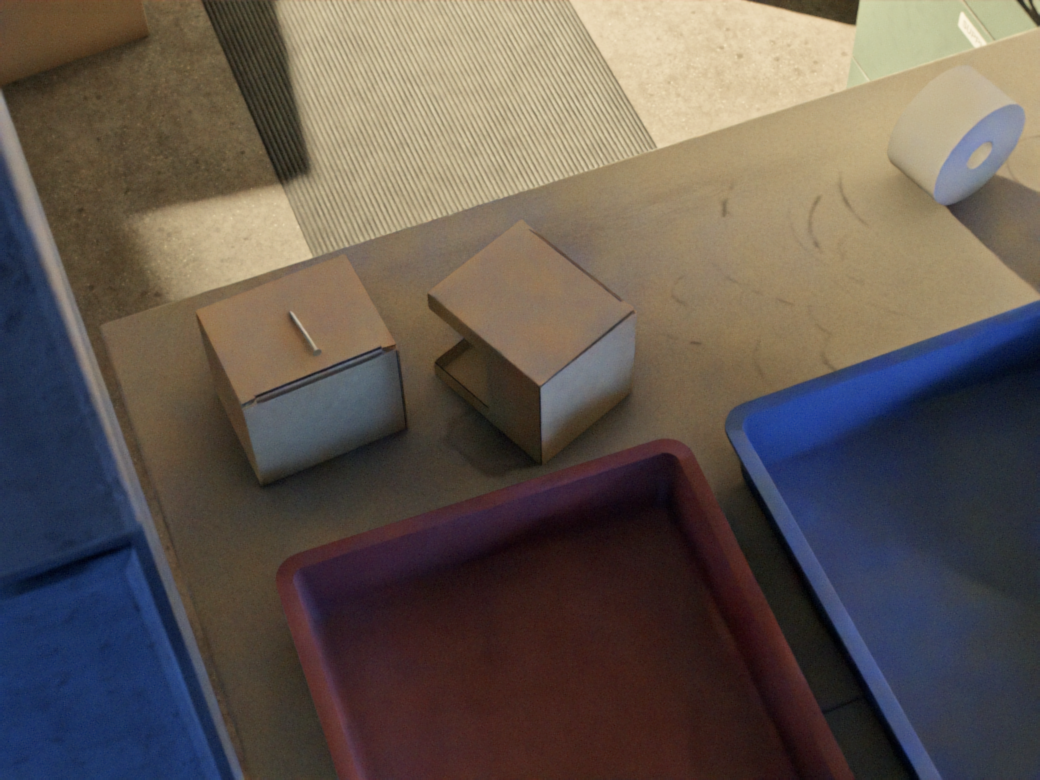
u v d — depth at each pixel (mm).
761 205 1481
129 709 473
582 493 1280
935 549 1295
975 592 1275
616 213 1480
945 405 1364
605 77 2905
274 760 1220
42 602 420
